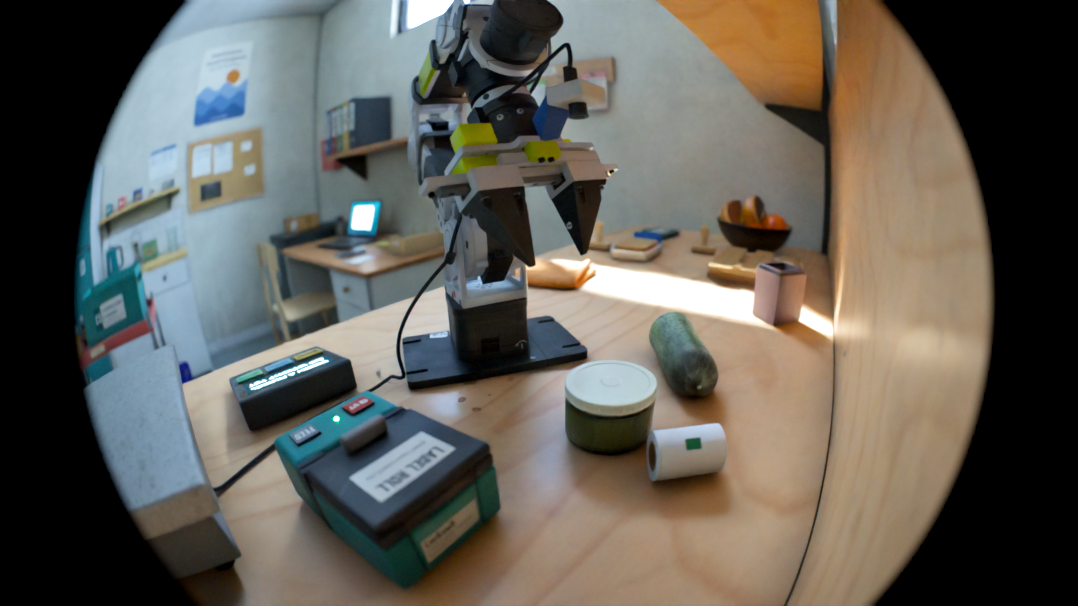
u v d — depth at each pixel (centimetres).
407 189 225.2
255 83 226.9
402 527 18.7
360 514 18.0
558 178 37.1
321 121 277.0
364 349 53.4
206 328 239.0
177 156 188.5
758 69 62.3
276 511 24.0
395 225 241.5
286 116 261.1
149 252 172.7
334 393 40.8
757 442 31.4
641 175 141.3
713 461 27.0
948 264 7.6
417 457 23.0
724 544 21.5
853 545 9.8
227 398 38.9
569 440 34.9
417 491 20.2
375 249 202.2
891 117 14.5
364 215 229.7
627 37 125.5
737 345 50.2
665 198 138.3
